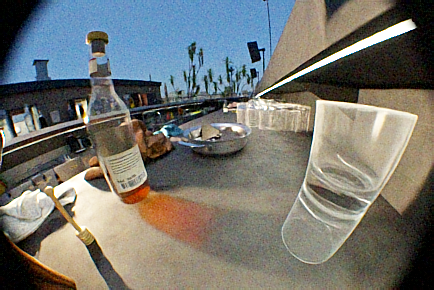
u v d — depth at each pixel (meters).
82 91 3.744
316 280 0.080
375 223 0.111
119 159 0.162
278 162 0.340
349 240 0.107
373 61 0.081
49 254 0.076
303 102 0.652
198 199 0.227
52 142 0.799
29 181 0.424
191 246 0.140
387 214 0.113
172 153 0.440
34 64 2.162
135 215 0.184
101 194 0.225
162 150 0.415
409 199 0.090
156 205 0.210
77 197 0.203
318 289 0.071
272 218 0.175
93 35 0.102
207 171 0.320
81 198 0.203
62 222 0.134
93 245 0.117
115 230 0.149
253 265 0.113
